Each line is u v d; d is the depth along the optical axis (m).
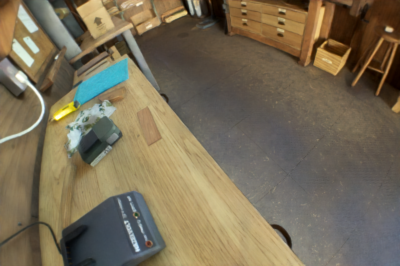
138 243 0.197
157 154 0.329
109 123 0.358
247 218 0.225
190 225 0.237
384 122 1.063
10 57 0.429
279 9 1.481
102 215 0.221
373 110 1.159
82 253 0.188
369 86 1.318
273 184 1.068
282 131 1.286
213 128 1.461
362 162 0.959
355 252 0.671
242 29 2.178
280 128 1.306
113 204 0.230
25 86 0.427
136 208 0.240
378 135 1.023
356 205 0.821
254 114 1.449
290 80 1.601
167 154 0.323
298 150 1.160
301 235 0.836
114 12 2.899
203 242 0.219
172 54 2.497
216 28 2.789
